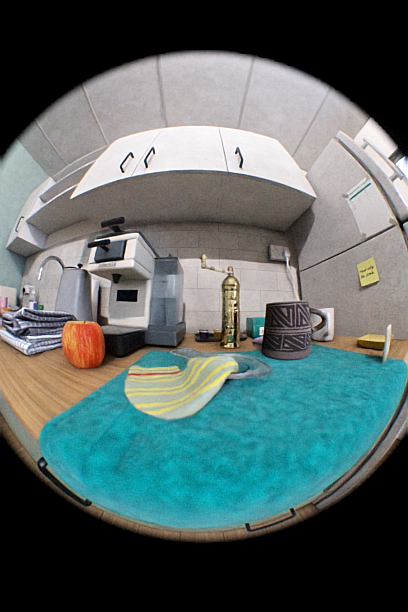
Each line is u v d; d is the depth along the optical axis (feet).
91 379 0.377
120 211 1.712
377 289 0.612
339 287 1.169
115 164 1.155
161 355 0.824
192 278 2.055
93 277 1.998
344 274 1.076
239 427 0.229
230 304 1.138
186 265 2.077
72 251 2.043
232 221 2.145
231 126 1.823
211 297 2.032
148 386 0.405
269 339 0.773
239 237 2.172
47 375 0.252
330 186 0.931
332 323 0.946
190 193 1.530
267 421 0.233
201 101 1.023
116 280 0.918
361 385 0.198
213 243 2.138
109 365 0.560
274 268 2.130
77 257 2.031
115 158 1.183
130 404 0.291
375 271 0.621
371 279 0.680
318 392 0.288
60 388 0.233
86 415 0.178
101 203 1.419
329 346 0.780
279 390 0.373
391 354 0.223
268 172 1.189
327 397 0.242
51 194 1.429
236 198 1.591
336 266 1.198
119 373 0.501
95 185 1.094
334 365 0.433
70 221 2.004
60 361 0.408
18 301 1.749
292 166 1.273
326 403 0.218
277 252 2.065
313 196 1.195
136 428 0.201
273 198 1.469
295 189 1.196
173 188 1.421
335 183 0.826
